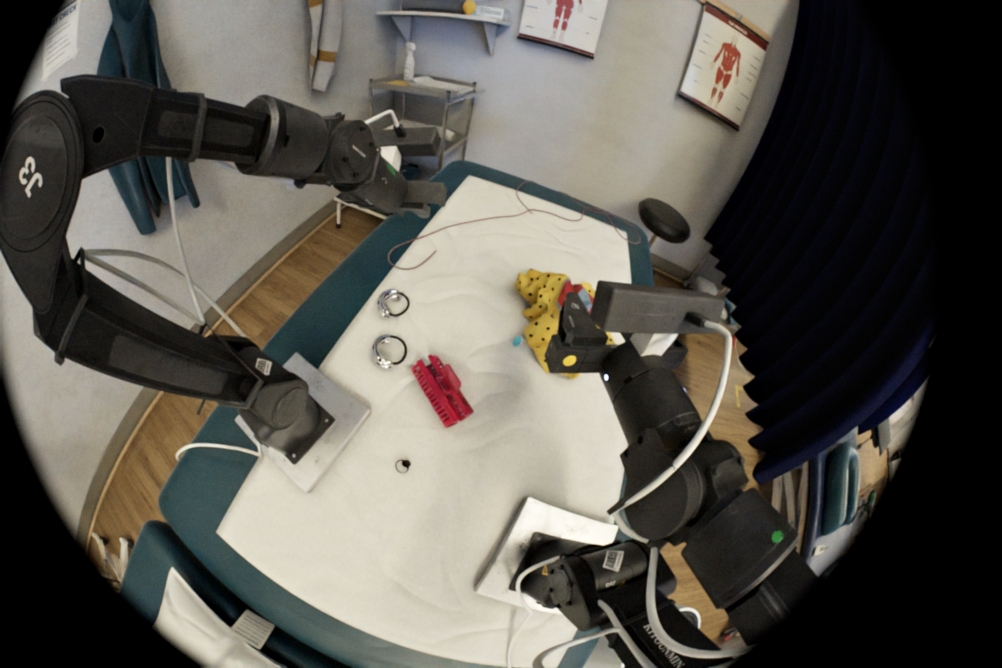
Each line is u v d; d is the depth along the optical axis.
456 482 0.323
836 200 0.449
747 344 0.875
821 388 0.390
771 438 0.495
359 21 1.206
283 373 0.236
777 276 0.770
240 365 0.191
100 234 0.435
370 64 1.480
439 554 0.248
